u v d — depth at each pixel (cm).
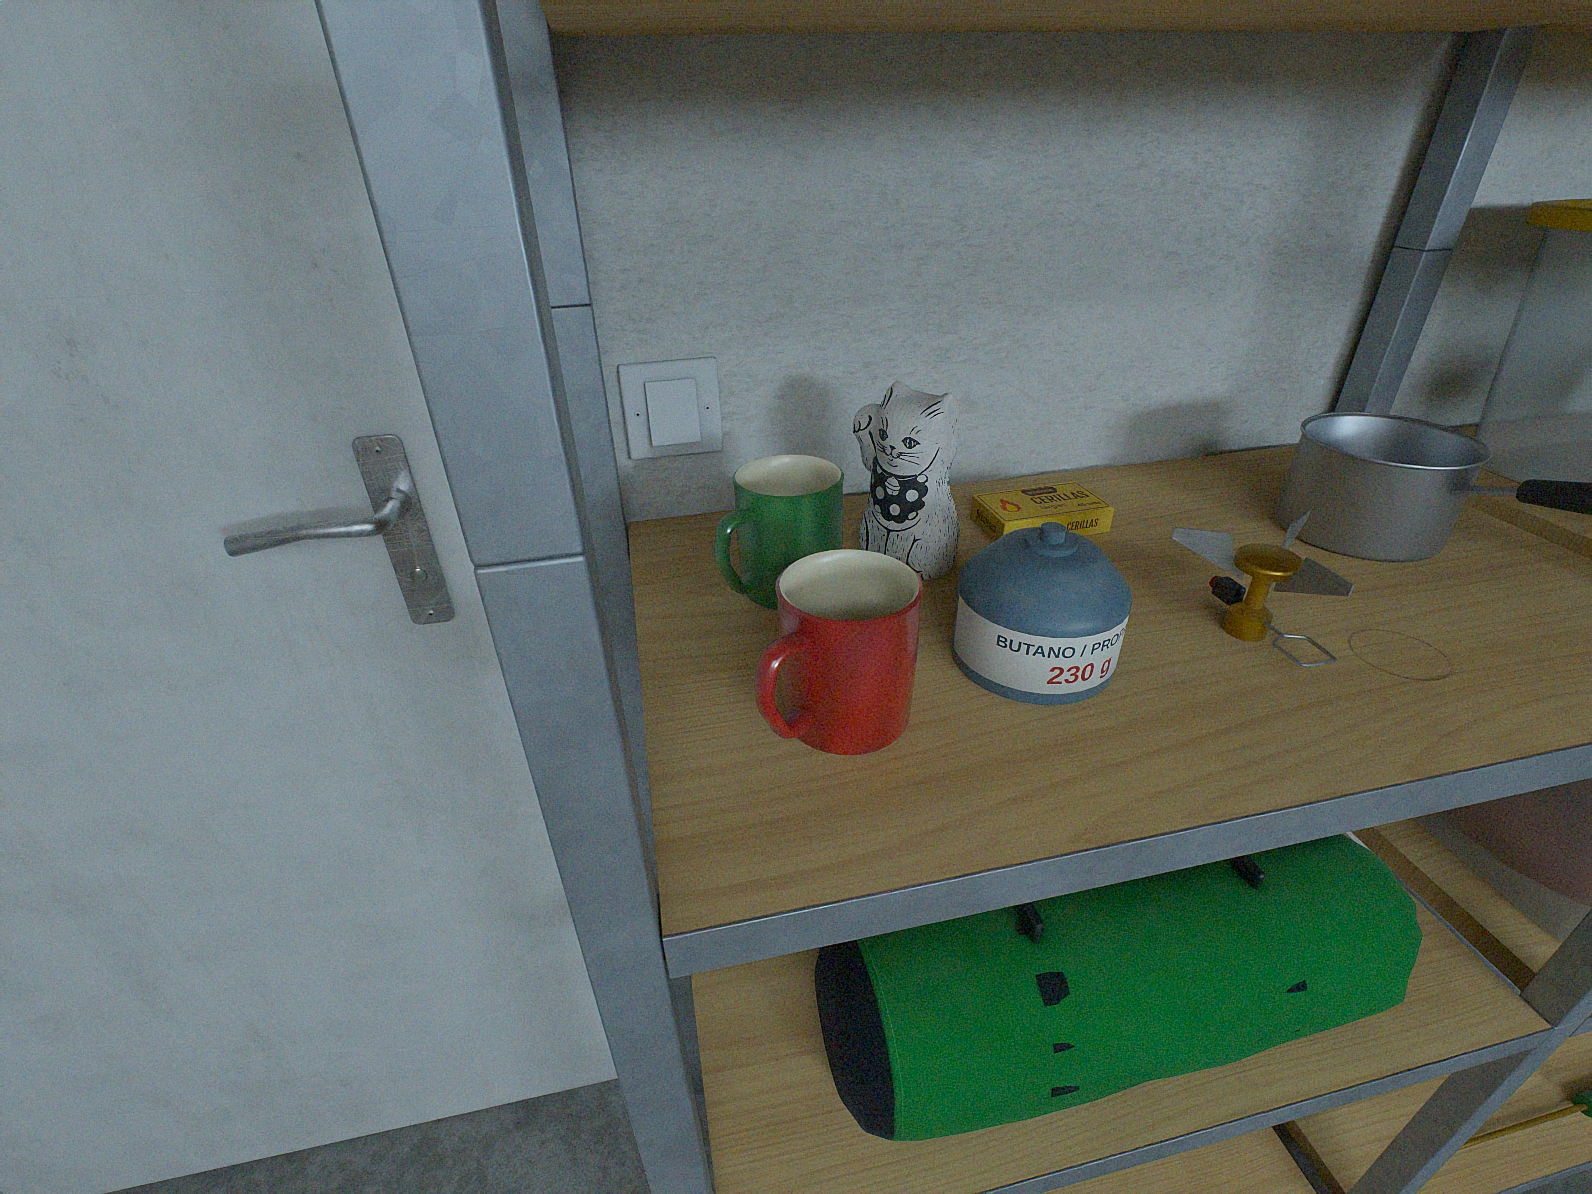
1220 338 76.4
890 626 39.7
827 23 49.7
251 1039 100.2
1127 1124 63.2
